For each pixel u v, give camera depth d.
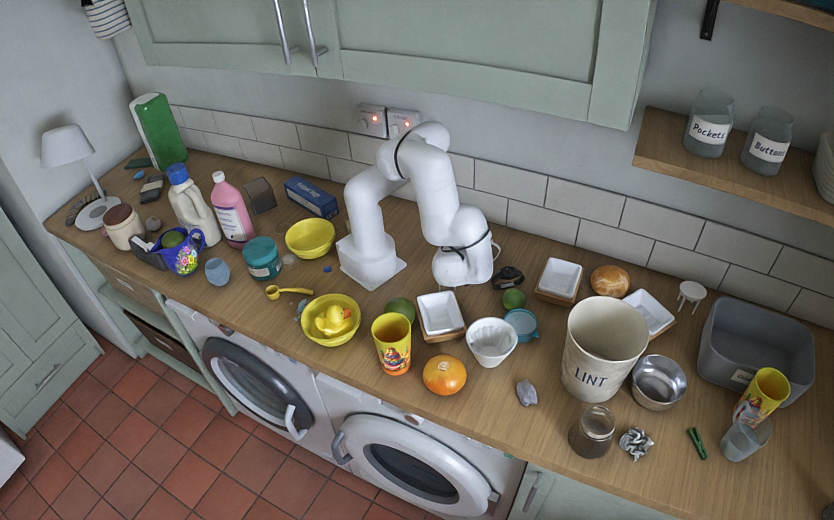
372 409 1.254
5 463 1.776
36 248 2.007
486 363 1.017
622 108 0.683
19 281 1.808
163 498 1.783
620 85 0.661
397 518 1.677
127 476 1.857
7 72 1.360
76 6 1.494
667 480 0.816
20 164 1.524
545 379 1.010
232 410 2.016
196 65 1.094
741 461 0.811
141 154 1.927
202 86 1.611
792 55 0.695
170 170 1.280
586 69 0.680
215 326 1.449
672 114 0.900
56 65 1.518
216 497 1.780
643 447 0.855
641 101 0.935
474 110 1.169
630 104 0.672
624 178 1.078
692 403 0.919
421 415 1.015
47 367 2.034
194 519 1.718
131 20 1.092
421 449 1.172
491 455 1.097
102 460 1.914
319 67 0.926
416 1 0.741
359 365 1.085
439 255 0.987
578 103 0.717
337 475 1.817
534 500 1.081
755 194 0.715
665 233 1.100
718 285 1.105
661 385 0.960
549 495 1.043
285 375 1.413
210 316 1.267
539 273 1.226
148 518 1.723
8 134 1.444
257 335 1.178
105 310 2.072
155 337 2.023
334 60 0.896
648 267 1.192
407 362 1.042
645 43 0.626
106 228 1.393
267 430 1.980
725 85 0.812
